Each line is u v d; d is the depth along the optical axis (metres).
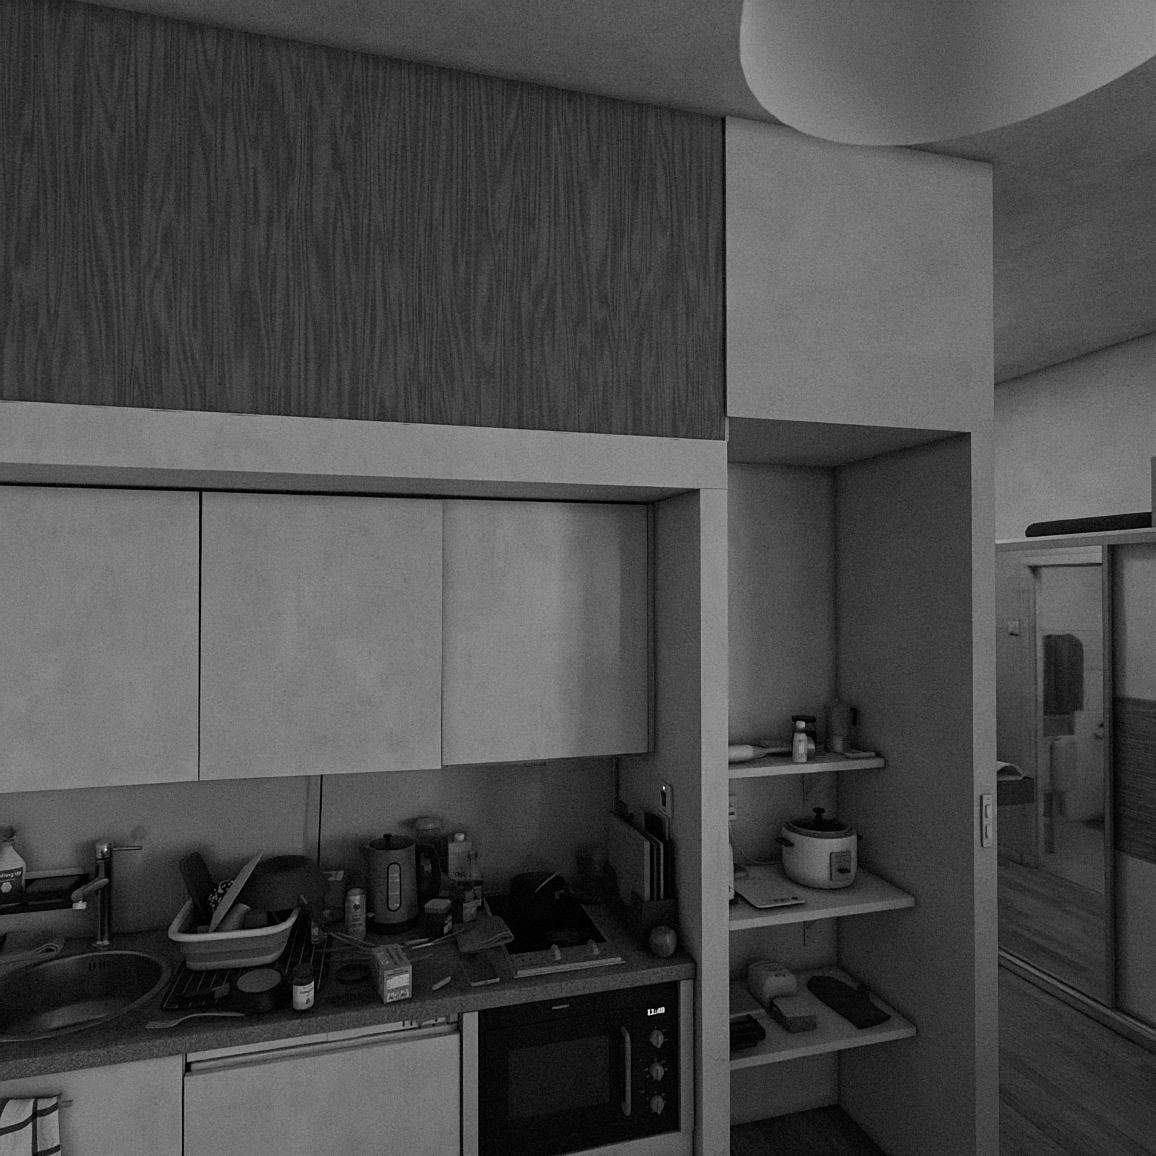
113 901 2.096
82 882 2.115
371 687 2.007
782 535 2.726
